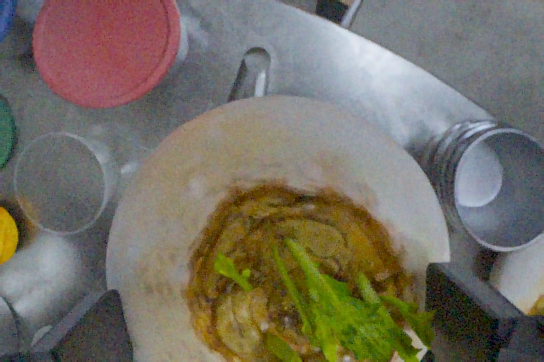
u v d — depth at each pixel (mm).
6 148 398
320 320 96
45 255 468
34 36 268
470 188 270
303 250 90
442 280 84
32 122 385
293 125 90
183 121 355
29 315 520
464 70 822
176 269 99
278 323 102
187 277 99
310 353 106
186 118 353
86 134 381
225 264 92
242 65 300
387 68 282
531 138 183
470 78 828
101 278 466
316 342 82
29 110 378
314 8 855
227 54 312
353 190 89
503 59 763
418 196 94
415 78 279
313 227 90
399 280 98
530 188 222
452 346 82
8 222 427
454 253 350
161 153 101
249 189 90
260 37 297
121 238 107
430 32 797
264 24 289
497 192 263
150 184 100
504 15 690
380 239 92
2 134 391
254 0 279
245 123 92
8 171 421
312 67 301
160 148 103
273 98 97
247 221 93
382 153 91
